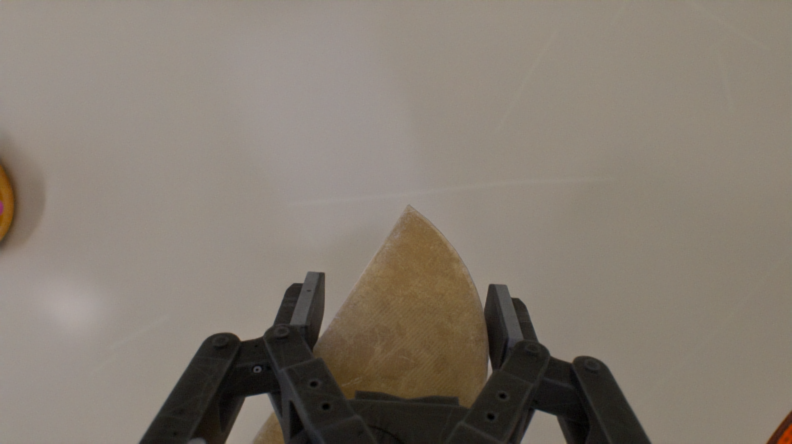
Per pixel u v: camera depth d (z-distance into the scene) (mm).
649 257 399
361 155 393
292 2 391
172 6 389
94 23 388
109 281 391
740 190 399
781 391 402
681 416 401
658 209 398
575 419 168
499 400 143
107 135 390
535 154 396
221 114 391
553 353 398
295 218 393
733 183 399
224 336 163
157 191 391
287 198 393
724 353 401
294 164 393
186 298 392
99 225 390
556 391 166
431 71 394
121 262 391
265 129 392
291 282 394
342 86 392
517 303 203
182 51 390
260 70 391
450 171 395
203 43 390
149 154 390
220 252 392
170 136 391
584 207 397
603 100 396
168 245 392
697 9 397
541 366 164
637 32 396
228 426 158
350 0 392
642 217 398
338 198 393
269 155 392
